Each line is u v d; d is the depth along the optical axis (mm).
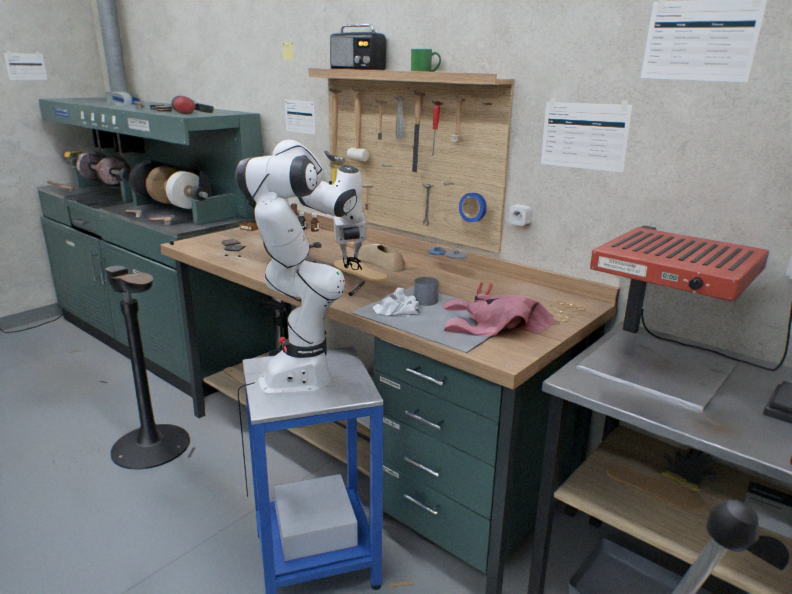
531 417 1942
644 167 1941
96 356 3640
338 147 2778
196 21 3237
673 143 1867
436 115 2326
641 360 1820
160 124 2889
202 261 2506
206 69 3293
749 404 1618
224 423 2993
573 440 2395
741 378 1751
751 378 1752
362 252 2516
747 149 1744
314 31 2707
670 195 1913
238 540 2270
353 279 2310
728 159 1782
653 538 1685
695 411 1580
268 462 2709
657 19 1804
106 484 2557
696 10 1734
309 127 2892
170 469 2654
